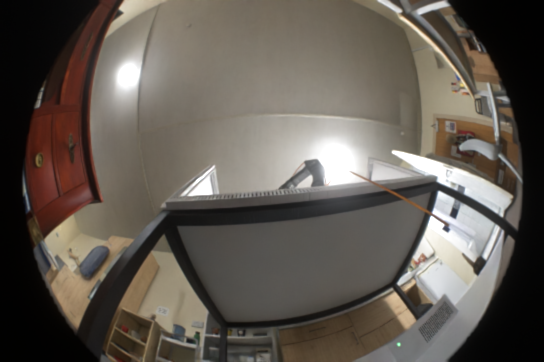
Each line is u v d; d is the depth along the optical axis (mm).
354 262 657
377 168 1221
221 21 1341
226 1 1179
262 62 1663
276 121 1937
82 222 1858
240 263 561
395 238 664
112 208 1941
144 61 1326
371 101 1968
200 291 548
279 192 482
